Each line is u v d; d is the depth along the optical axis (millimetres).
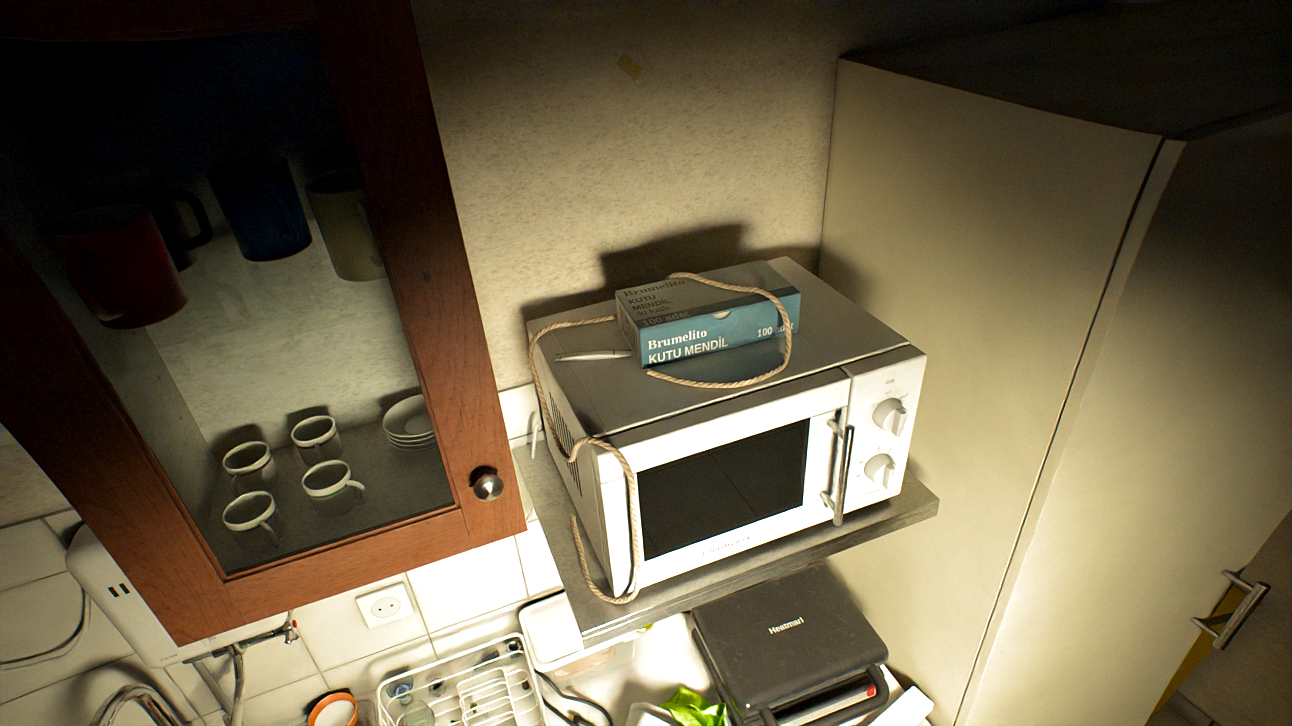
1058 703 1298
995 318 896
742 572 949
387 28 548
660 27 938
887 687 1203
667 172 1049
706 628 1298
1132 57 896
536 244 1032
